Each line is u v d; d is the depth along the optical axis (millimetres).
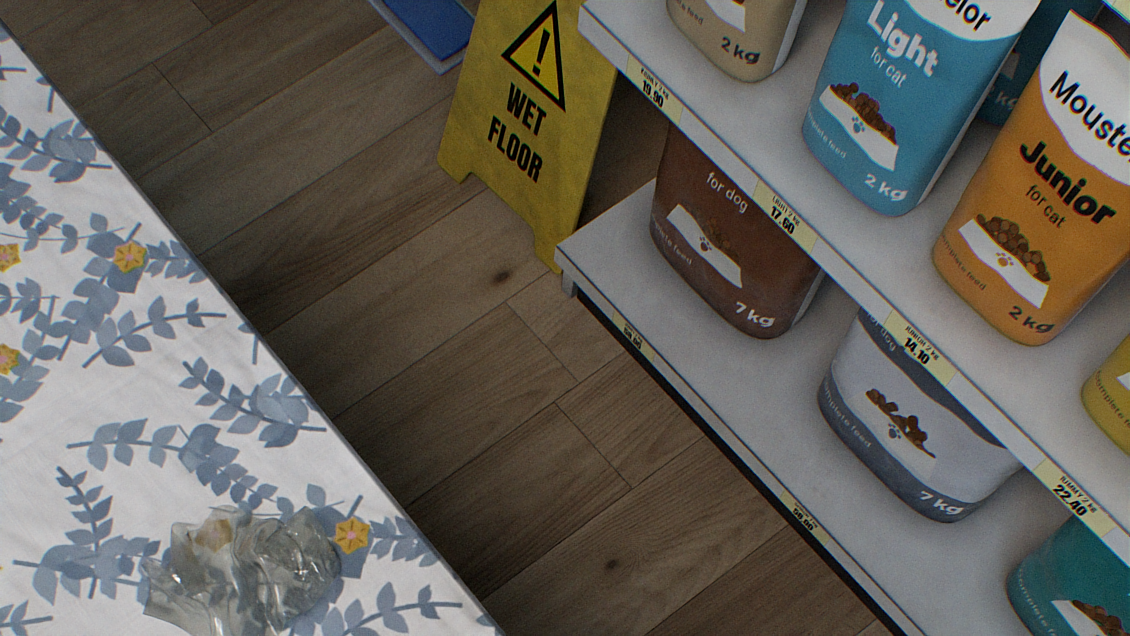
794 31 1210
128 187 973
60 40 1987
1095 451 1116
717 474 1726
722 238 1525
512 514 1711
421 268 1841
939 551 1546
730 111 1242
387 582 864
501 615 1663
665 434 1747
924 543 1550
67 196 971
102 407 911
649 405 1762
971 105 1052
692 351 1642
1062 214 1012
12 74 1011
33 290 944
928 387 1386
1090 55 938
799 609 1661
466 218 1868
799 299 1560
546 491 1721
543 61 1610
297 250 1853
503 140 1754
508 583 1678
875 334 1422
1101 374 1091
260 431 903
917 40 1032
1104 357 1147
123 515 883
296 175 1897
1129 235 983
